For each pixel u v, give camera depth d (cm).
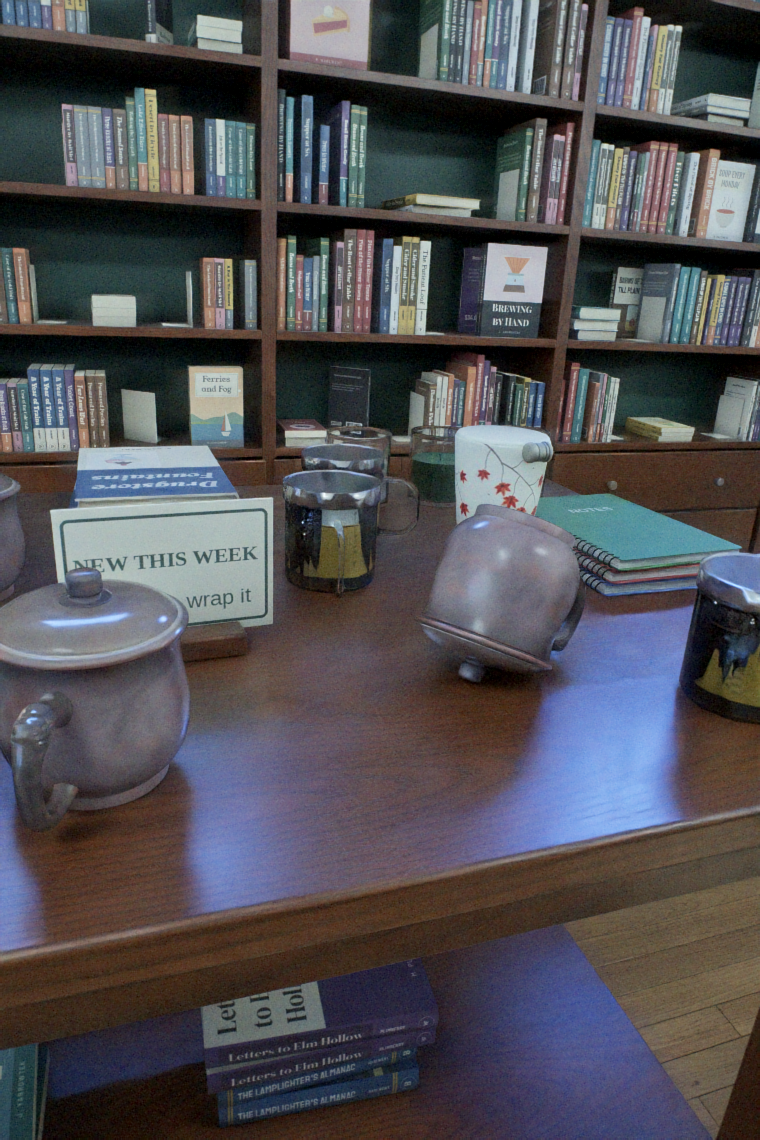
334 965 43.5
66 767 37.1
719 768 46.1
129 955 32.7
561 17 204.4
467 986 98.1
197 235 220.2
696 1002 118.3
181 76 197.2
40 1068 82.6
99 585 38.9
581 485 253.6
